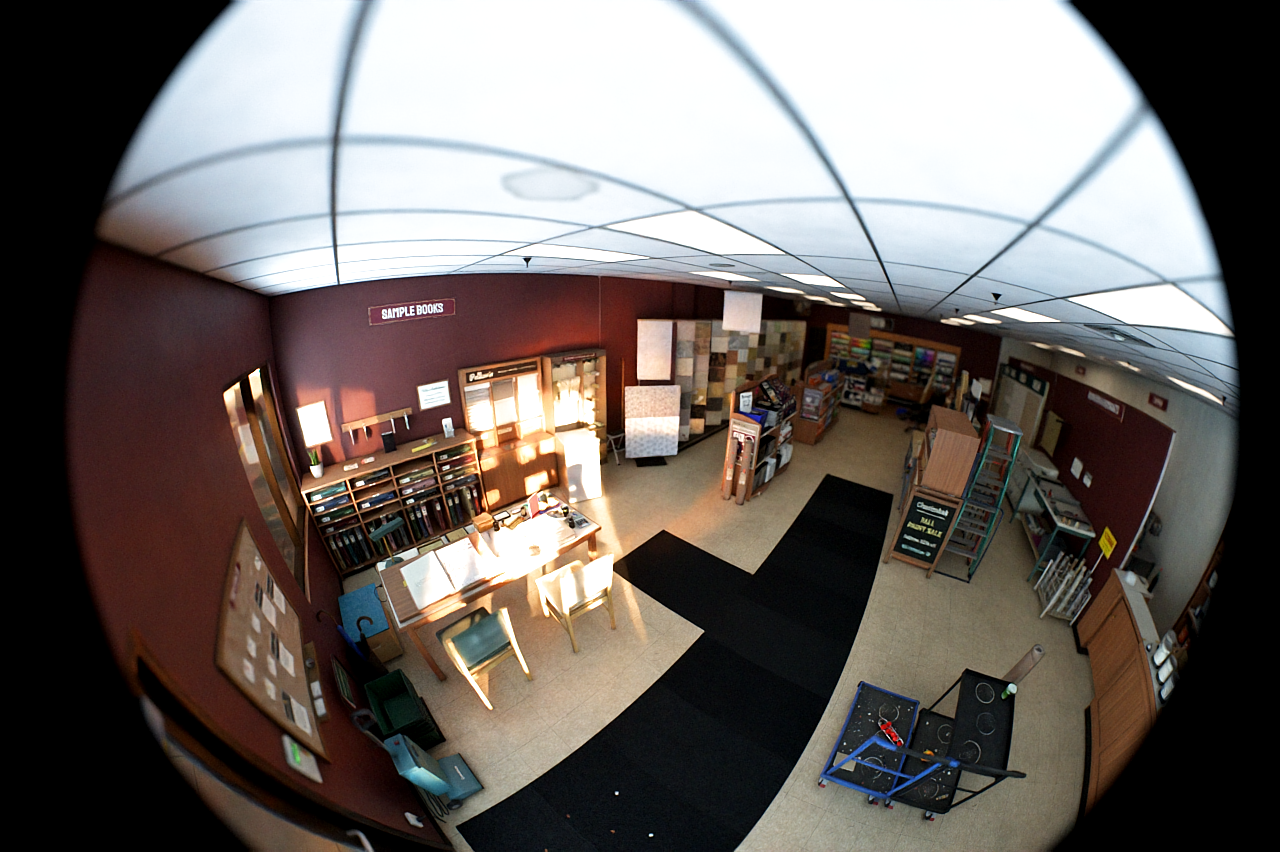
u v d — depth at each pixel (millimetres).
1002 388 6349
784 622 2642
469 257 2291
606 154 712
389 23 143
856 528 3894
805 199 932
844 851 695
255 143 201
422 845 522
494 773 1298
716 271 3759
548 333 4520
